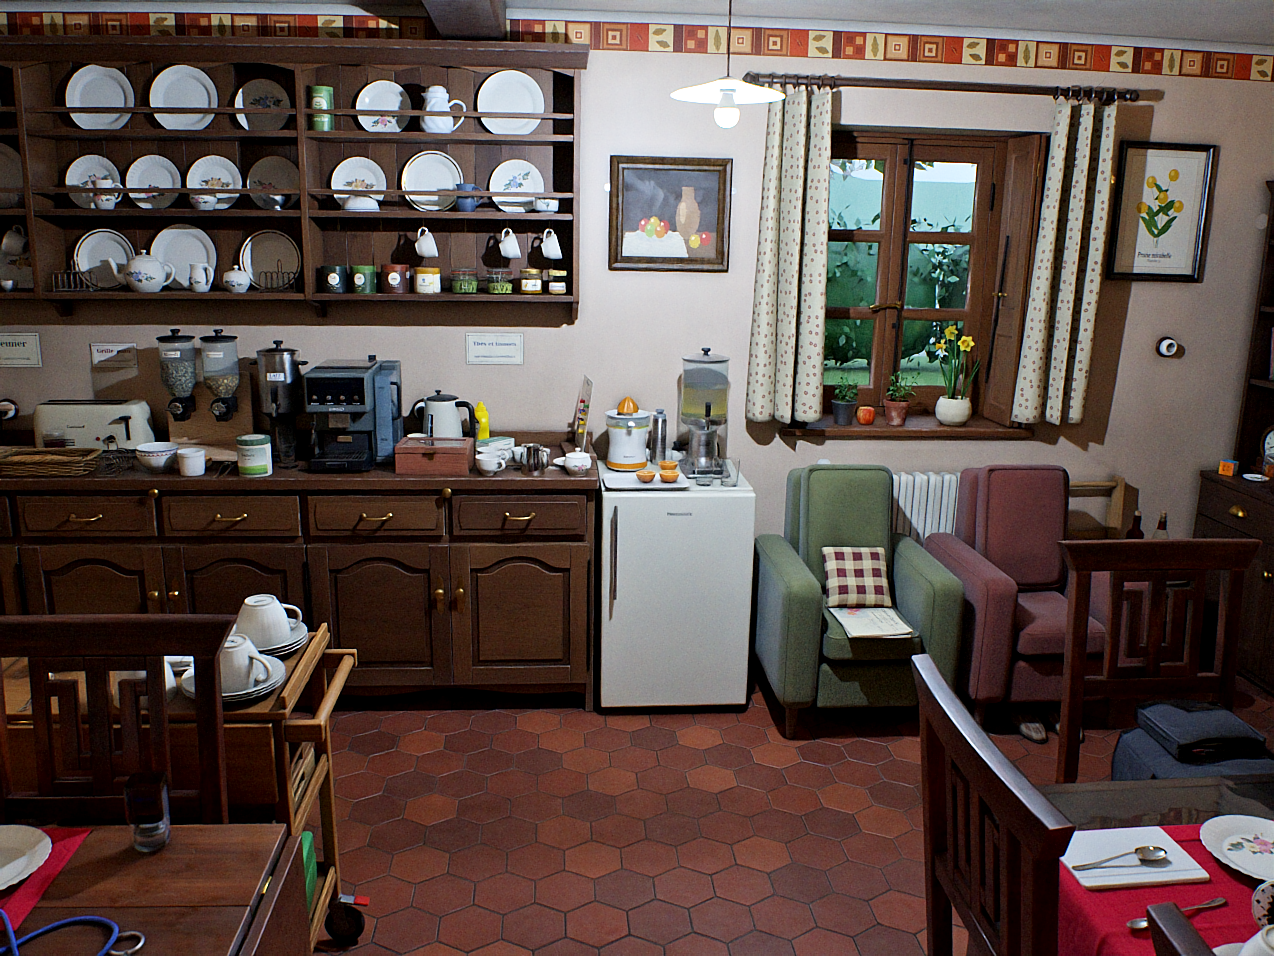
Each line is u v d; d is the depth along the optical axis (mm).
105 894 1491
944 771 1635
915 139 4127
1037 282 3895
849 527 3714
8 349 3763
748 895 2703
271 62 3391
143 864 1567
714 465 3772
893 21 3708
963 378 4150
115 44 3307
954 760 1460
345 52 3384
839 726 3655
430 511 3488
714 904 2664
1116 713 3774
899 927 2579
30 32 3515
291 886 1625
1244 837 1655
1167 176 3954
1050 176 3799
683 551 3562
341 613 3555
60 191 3437
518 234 3806
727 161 3786
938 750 1625
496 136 3512
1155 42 3829
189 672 2023
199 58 3363
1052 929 1262
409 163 3693
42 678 1743
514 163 3732
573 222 3598
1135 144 3901
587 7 3593
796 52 3741
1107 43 3816
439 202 3736
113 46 3315
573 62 3457
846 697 3486
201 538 3471
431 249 3636
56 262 3620
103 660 1750
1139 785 1844
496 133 3678
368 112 3460
